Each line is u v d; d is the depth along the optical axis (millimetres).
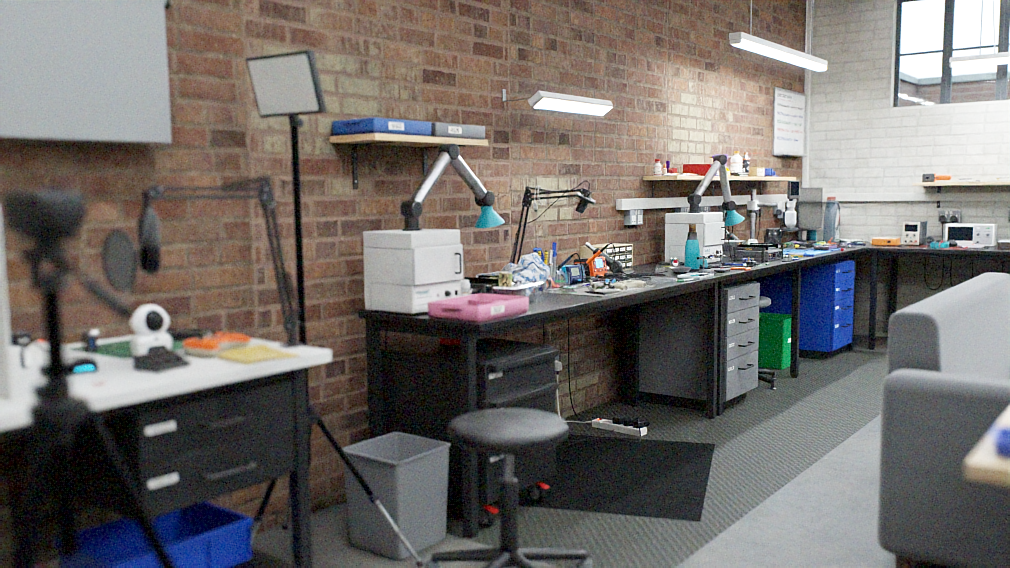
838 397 4965
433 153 3678
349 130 3166
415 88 3573
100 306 2582
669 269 4761
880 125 6827
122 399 1891
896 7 6753
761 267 4812
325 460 3308
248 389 2226
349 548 2940
